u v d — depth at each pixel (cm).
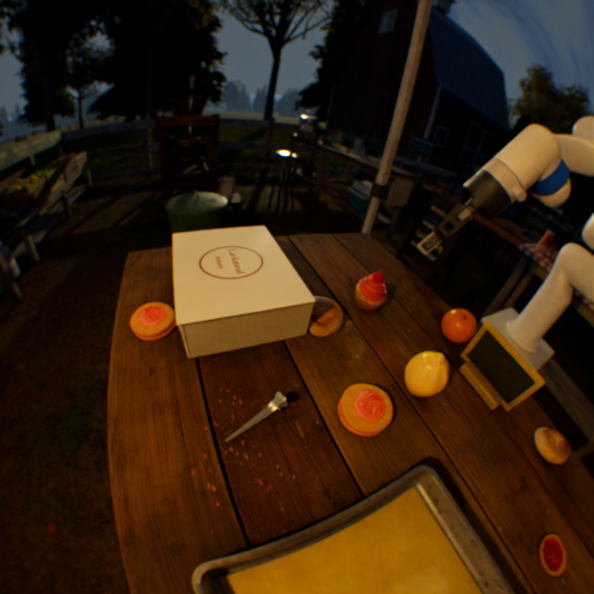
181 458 24.0
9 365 97.9
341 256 64.2
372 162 268.6
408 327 46.9
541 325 49.6
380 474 25.5
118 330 36.0
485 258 327.3
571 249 40.3
